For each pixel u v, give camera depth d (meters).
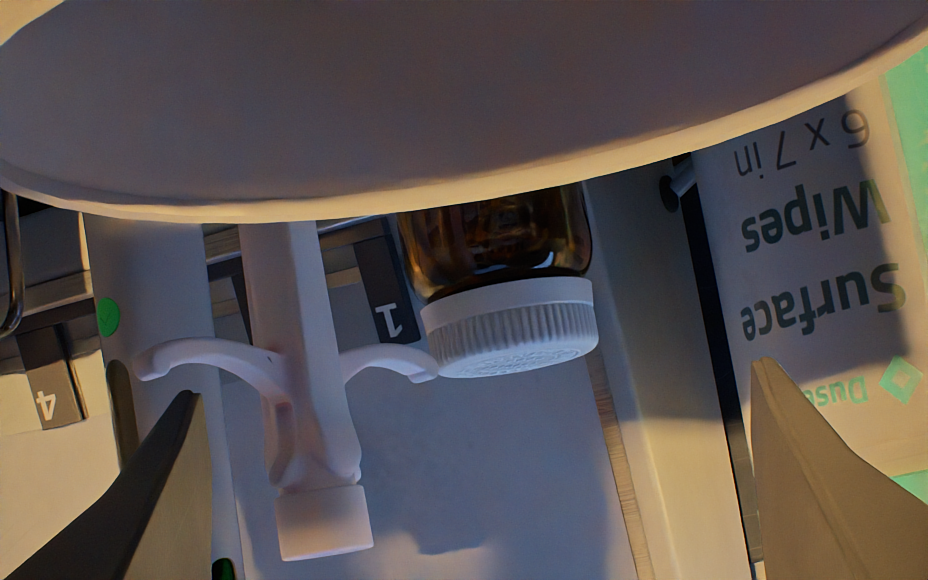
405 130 0.146
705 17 0.139
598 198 0.507
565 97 0.145
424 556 0.526
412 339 0.516
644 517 0.500
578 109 0.145
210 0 0.140
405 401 0.524
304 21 0.144
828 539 0.177
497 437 0.514
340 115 0.145
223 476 0.435
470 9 0.147
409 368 0.410
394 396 0.526
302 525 0.365
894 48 0.126
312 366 0.373
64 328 0.570
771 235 0.464
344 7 0.145
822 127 0.454
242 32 0.141
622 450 0.498
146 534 0.185
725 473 0.567
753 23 0.136
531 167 0.147
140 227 0.436
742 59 0.137
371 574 0.534
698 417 0.552
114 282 0.432
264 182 0.142
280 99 0.143
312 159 0.143
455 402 0.518
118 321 0.431
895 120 0.447
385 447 0.528
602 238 0.502
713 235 0.494
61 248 0.545
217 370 0.444
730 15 0.138
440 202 0.147
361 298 0.527
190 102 0.138
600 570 0.505
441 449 0.521
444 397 0.520
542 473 0.510
